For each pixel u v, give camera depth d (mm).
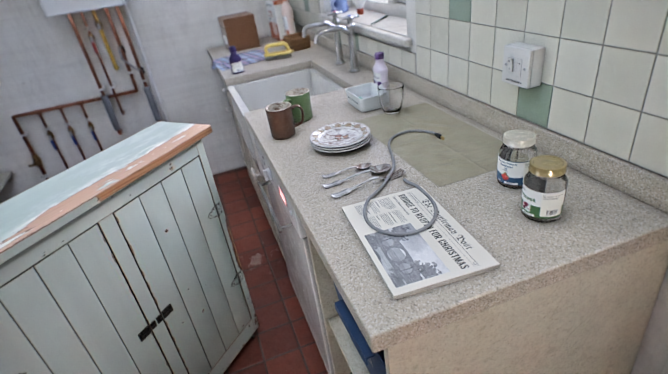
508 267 713
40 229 962
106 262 1137
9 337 949
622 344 901
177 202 1332
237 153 3238
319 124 1390
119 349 1209
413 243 787
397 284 702
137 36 2632
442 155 1085
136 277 1229
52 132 2766
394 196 935
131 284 1217
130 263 1205
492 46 1092
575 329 812
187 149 1342
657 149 767
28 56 2546
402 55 1558
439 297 677
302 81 2190
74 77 2668
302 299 1623
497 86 1116
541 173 757
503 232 793
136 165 1195
